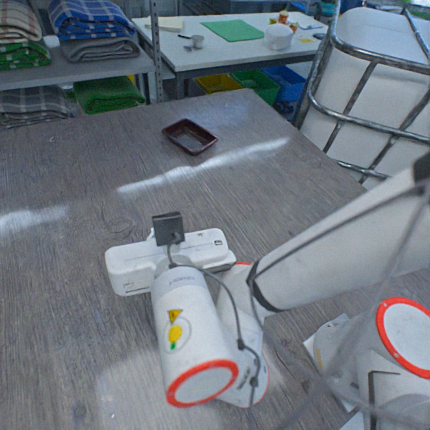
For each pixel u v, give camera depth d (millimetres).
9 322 541
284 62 1678
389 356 377
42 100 1359
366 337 417
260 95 2103
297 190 891
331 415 500
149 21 1623
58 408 463
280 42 1572
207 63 1384
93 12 1208
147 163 896
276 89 2133
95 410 467
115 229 714
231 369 266
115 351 529
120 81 1571
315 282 264
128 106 1536
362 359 413
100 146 926
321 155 1035
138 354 530
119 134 981
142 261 394
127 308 585
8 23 1034
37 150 878
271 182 903
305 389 522
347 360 467
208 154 963
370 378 377
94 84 1483
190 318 287
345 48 865
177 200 804
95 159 881
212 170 909
